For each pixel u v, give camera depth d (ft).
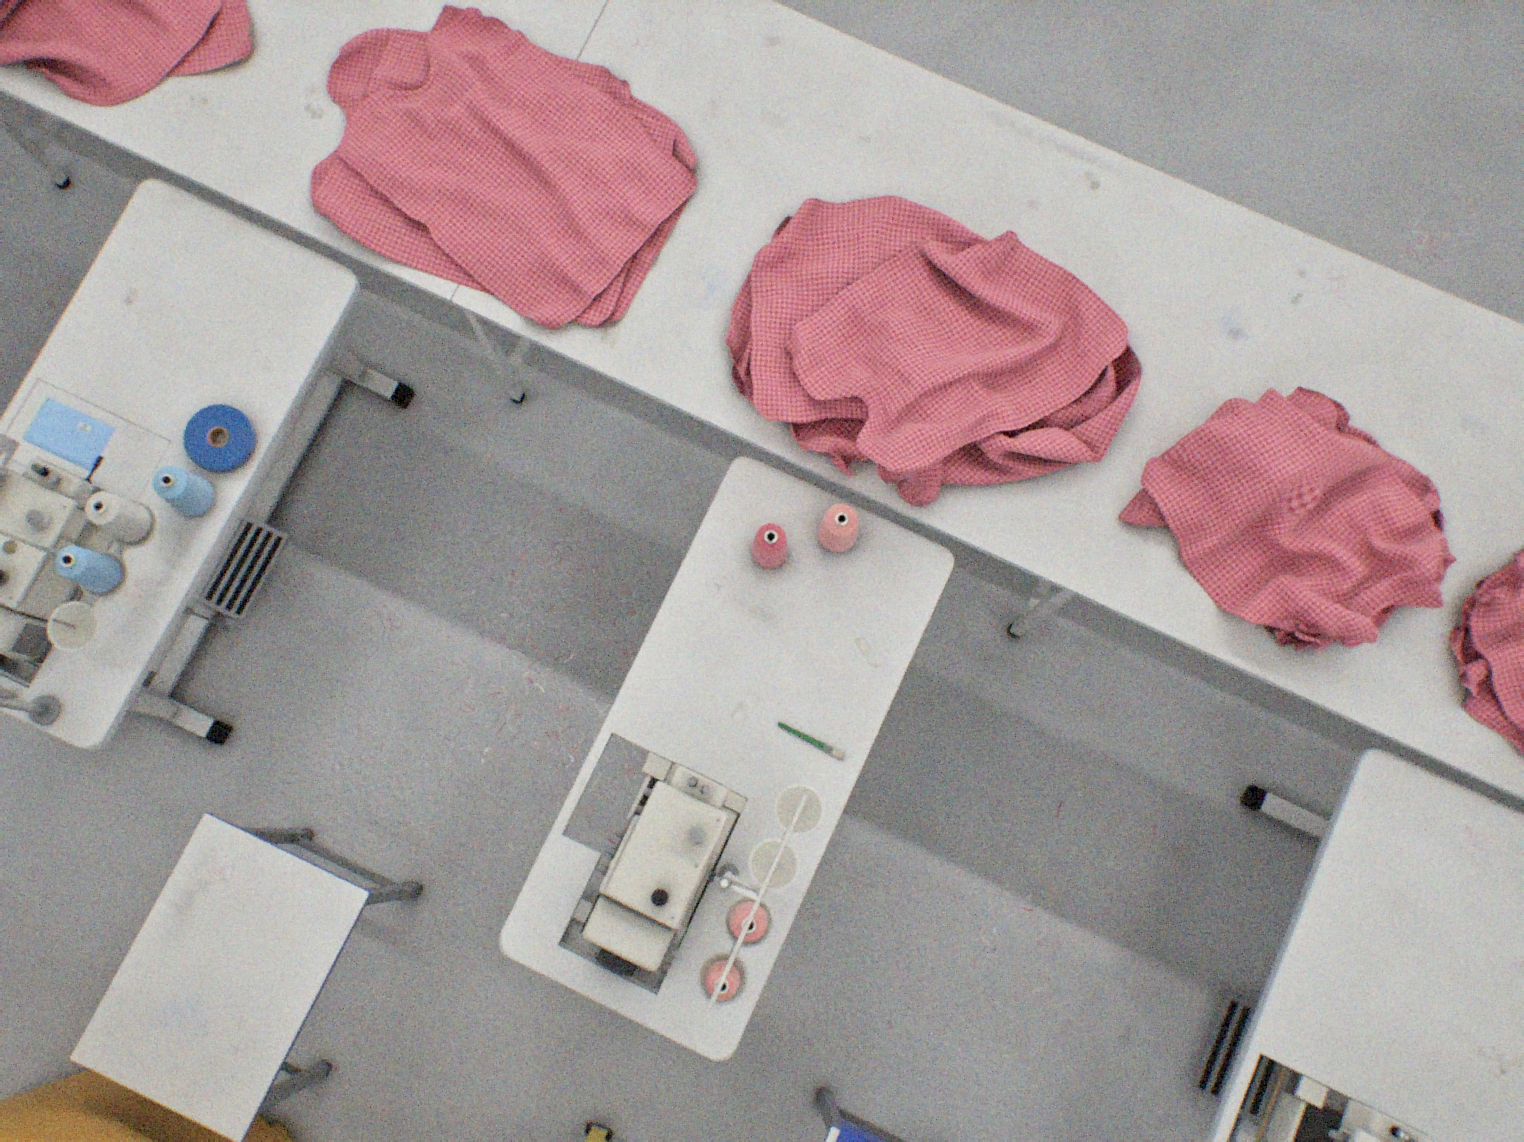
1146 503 10.702
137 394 11.129
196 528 10.952
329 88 11.405
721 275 11.183
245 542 13.217
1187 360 11.078
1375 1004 10.399
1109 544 10.828
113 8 11.481
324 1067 12.499
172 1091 10.448
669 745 10.684
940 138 11.384
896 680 10.775
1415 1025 10.377
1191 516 10.652
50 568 10.385
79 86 11.347
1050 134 11.392
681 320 11.119
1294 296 11.169
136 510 10.091
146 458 11.043
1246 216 11.279
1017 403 10.821
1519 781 10.543
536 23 11.534
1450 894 10.533
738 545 10.948
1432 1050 10.349
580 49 11.499
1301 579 10.561
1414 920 10.500
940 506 10.873
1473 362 11.082
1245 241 11.244
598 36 11.519
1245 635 10.715
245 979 10.580
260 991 10.566
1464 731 10.602
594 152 11.168
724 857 10.545
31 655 10.686
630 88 11.445
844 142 11.375
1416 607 10.757
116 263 11.309
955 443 10.507
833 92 11.447
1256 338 11.110
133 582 10.879
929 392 10.632
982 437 10.621
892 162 11.348
